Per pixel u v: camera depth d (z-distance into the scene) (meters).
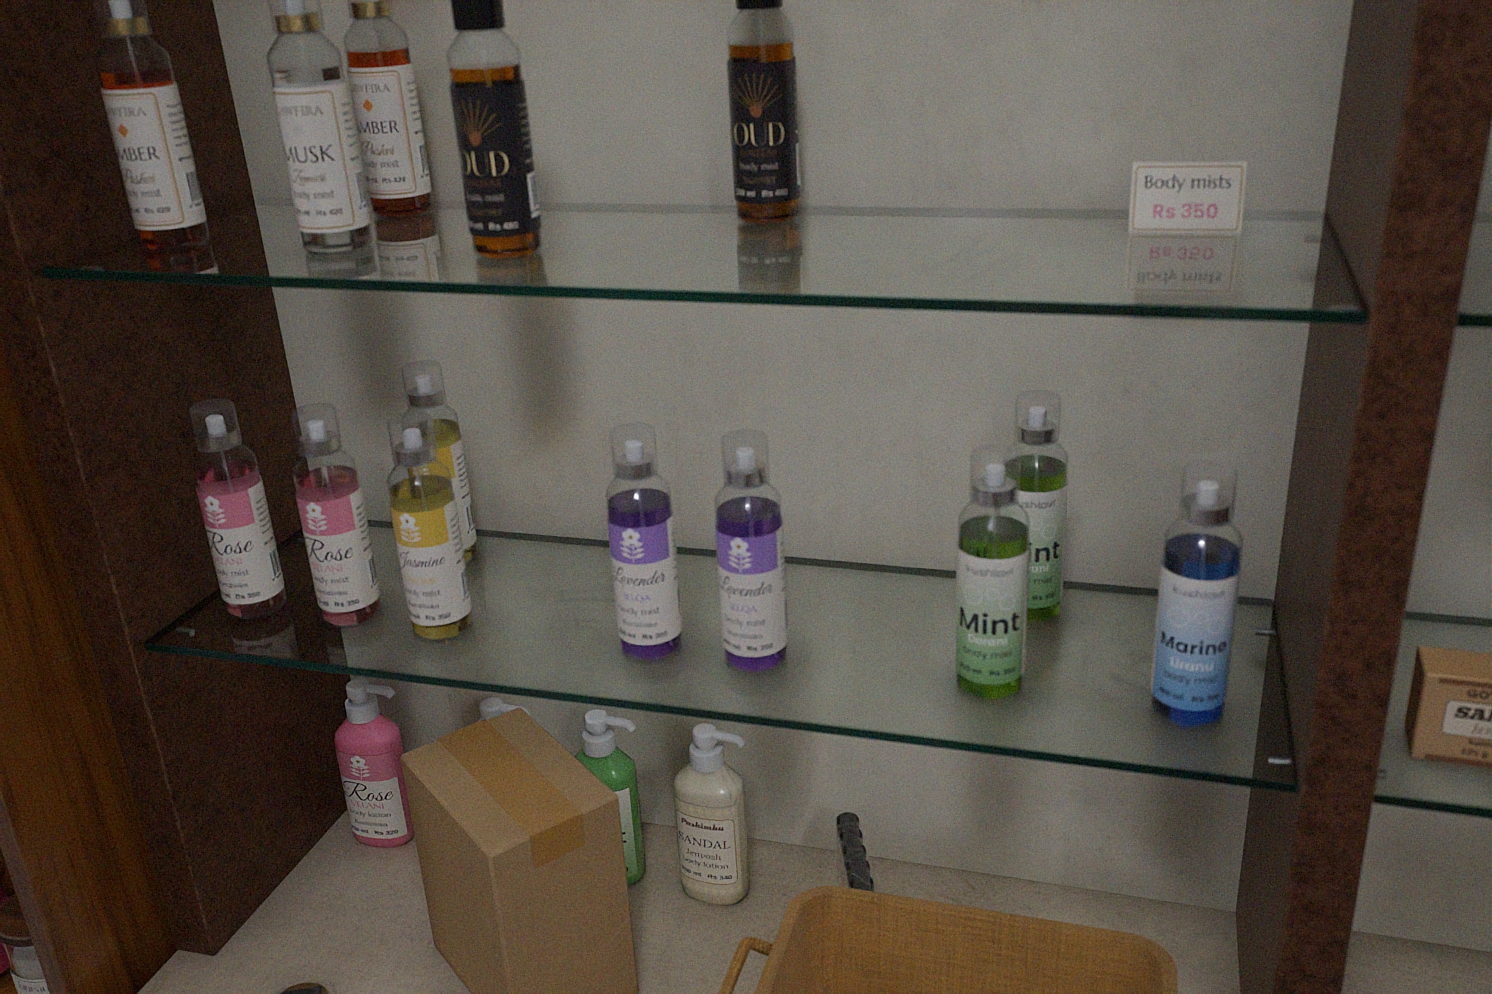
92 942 1.118
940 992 1.038
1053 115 0.934
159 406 1.051
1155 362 0.985
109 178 0.985
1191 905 1.169
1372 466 0.718
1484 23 0.622
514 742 1.093
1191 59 0.896
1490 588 0.984
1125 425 1.010
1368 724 0.779
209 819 1.146
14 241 0.912
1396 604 0.745
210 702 1.136
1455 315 0.676
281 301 1.179
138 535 1.039
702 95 0.998
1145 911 1.165
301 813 1.275
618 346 1.103
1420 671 0.828
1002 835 1.195
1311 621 0.817
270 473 1.190
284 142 0.900
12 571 1.009
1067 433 1.025
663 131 1.018
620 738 1.273
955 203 0.978
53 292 0.943
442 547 0.997
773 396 1.082
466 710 1.314
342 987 1.127
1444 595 0.995
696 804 1.153
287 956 1.164
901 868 1.229
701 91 0.997
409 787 1.088
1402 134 0.650
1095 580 1.069
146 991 1.135
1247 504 1.009
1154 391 0.993
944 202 0.980
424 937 1.177
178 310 1.064
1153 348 0.981
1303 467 0.912
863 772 1.210
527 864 0.987
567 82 1.024
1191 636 0.846
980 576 0.876
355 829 1.290
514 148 0.862
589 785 1.034
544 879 1.002
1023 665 0.915
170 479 1.069
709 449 1.119
